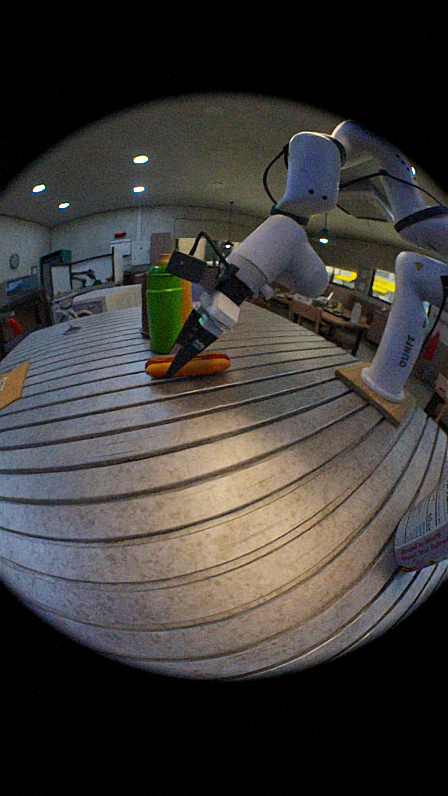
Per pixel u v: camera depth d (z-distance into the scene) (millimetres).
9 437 148
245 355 403
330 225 2896
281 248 195
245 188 1999
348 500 145
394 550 76
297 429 234
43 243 1800
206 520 140
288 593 75
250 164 1159
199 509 145
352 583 69
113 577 74
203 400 270
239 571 97
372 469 185
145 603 61
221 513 143
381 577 56
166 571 92
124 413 234
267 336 514
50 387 260
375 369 303
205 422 236
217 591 81
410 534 68
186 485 175
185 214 3155
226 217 3511
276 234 186
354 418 254
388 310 2978
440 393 595
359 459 189
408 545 61
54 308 971
